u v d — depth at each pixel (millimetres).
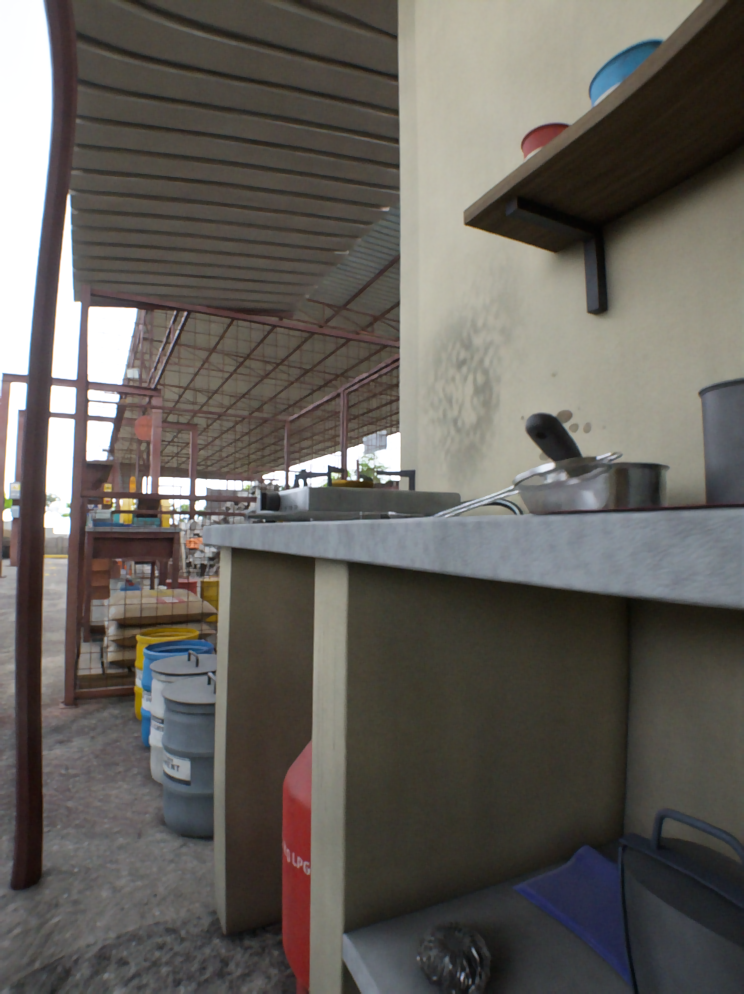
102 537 3643
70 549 2651
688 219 737
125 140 2985
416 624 659
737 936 404
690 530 225
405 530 432
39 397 1323
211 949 1063
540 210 818
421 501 954
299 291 5481
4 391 9553
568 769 747
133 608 2900
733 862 476
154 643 2317
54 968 1045
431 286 1339
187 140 3064
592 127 646
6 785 1740
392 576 649
